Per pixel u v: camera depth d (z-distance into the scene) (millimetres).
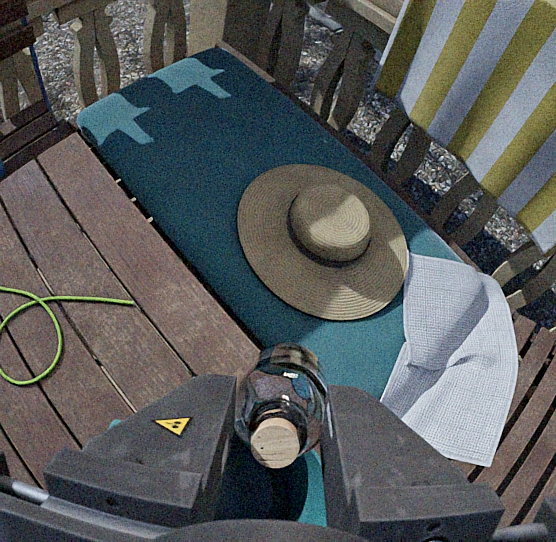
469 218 1142
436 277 1004
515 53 690
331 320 922
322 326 913
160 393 444
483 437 801
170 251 515
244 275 934
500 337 970
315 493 277
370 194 1063
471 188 1076
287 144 1103
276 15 1208
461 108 888
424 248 1035
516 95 754
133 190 1004
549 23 592
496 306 1040
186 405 134
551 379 845
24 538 69
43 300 460
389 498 83
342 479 103
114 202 531
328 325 916
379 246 988
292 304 915
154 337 469
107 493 77
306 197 921
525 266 1062
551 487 666
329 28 1969
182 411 129
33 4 770
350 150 1197
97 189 536
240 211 981
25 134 877
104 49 1117
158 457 103
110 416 424
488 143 892
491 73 768
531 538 78
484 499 79
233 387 150
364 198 1049
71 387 429
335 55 1153
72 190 530
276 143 1099
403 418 891
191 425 122
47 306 456
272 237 956
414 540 76
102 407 426
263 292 925
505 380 883
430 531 76
